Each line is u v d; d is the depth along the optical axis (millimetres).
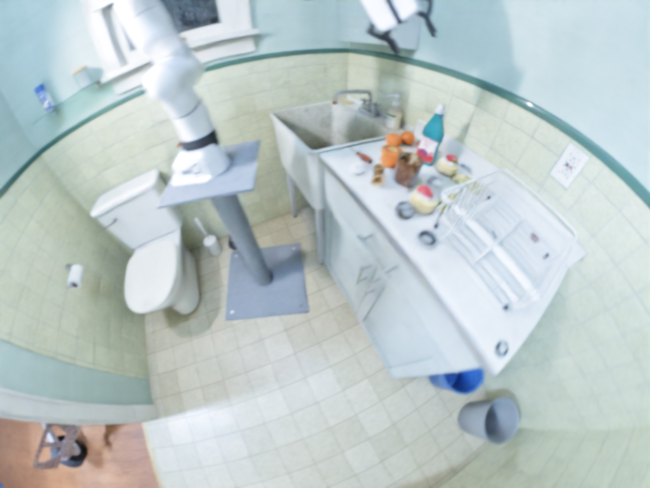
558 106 287
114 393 629
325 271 1409
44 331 406
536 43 245
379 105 897
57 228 625
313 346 1108
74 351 520
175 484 559
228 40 687
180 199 576
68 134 571
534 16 199
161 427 763
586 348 323
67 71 391
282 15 688
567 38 164
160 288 876
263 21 683
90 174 776
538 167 413
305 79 1000
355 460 713
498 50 352
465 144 633
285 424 844
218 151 612
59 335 475
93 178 801
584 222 319
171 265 962
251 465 695
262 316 1213
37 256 471
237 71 827
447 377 929
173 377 963
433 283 403
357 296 974
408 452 709
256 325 1189
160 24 273
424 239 472
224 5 571
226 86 862
